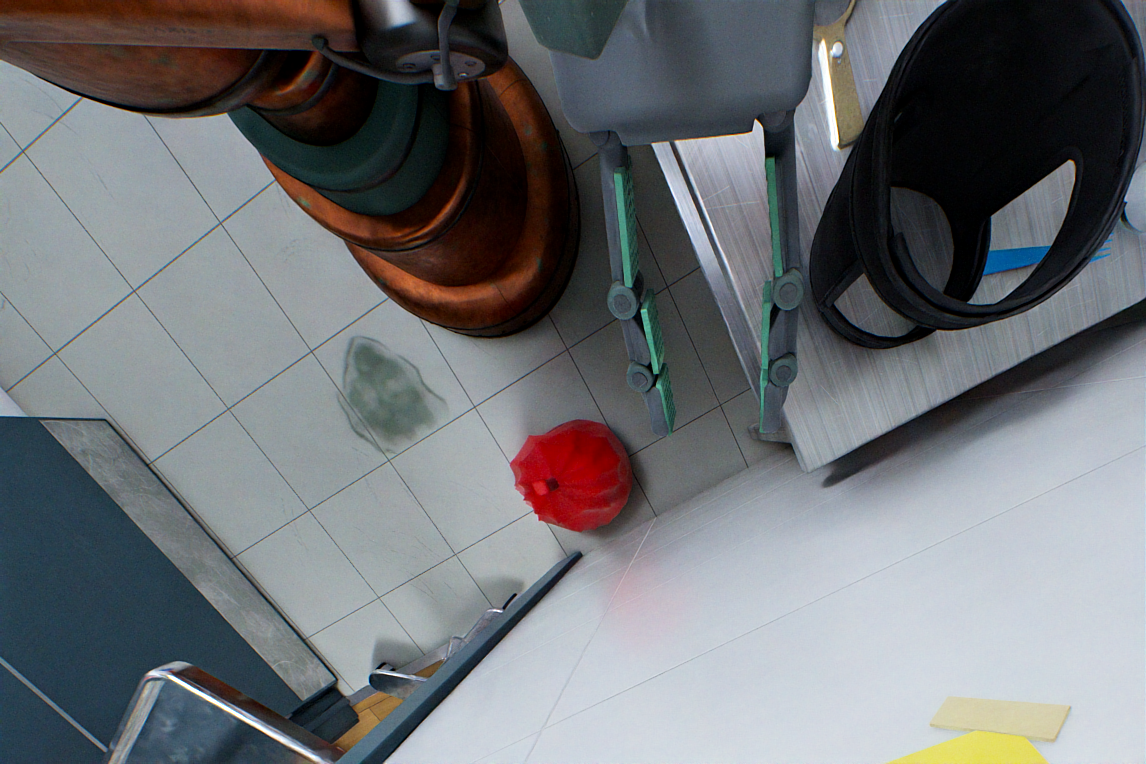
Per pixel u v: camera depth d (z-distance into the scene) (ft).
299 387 4.536
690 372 4.509
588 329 4.374
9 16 0.959
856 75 1.598
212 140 3.870
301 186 2.787
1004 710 0.637
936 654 0.825
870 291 1.824
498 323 3.936
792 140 0.707
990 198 1.505
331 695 5.654
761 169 1.687
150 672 2.247
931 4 1.537
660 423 1.055
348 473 4.827
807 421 1.992
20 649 3.461
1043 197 1.721
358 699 5.787
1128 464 1.080
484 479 4.856
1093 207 1.155
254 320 4.333
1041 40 1.092
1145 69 1.014
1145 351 1.755
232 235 4.101
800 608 1.262
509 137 3.151
